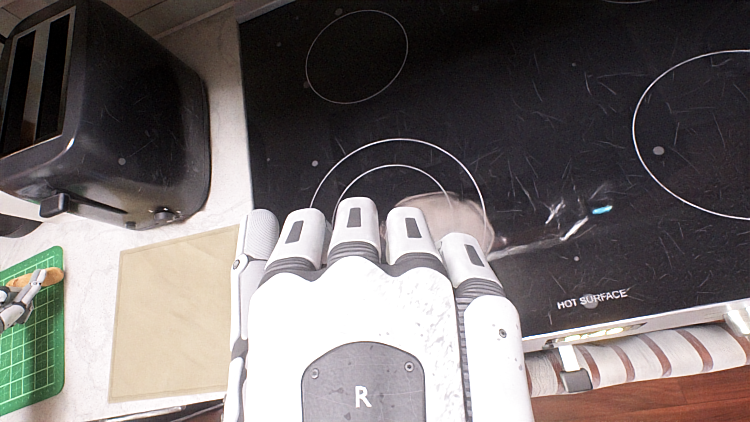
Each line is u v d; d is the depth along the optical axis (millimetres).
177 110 510
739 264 337
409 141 467
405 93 488
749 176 353
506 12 476
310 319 96
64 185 398
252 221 148
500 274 394
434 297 97
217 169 551
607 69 419
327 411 80
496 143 434
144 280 533
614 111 405
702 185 362
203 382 464
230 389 100
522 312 378
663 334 495
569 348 453
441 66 483
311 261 115
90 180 400
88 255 580
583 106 416
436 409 80
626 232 370
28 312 533
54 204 392
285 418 80
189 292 505
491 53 467
